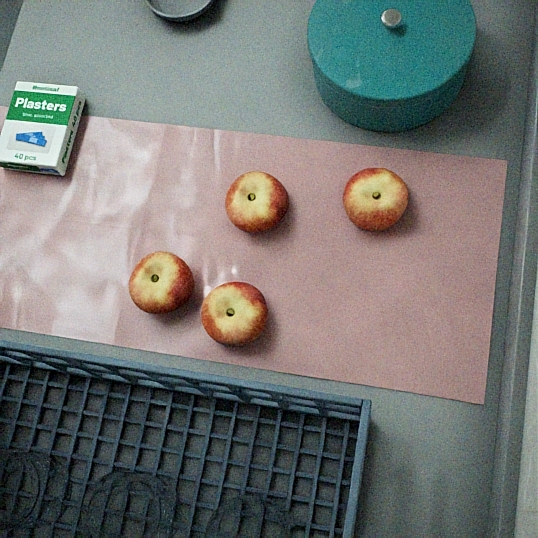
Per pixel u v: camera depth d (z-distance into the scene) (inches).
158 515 28.05
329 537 26.78
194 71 33.77
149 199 31.98
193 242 31.19
